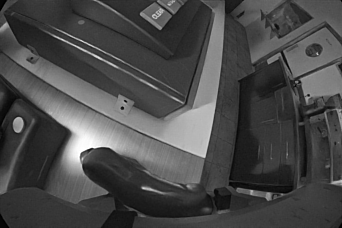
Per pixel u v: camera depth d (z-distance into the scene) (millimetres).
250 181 1141
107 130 218
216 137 1545
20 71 143
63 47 132
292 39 1771
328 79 998
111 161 75
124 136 230
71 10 130
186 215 64
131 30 152
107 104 229
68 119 187
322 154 714
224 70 2031
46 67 178
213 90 379
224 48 2286
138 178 68
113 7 126
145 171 77
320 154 735
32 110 86
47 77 177
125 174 69
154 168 240
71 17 128
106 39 150
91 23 143
